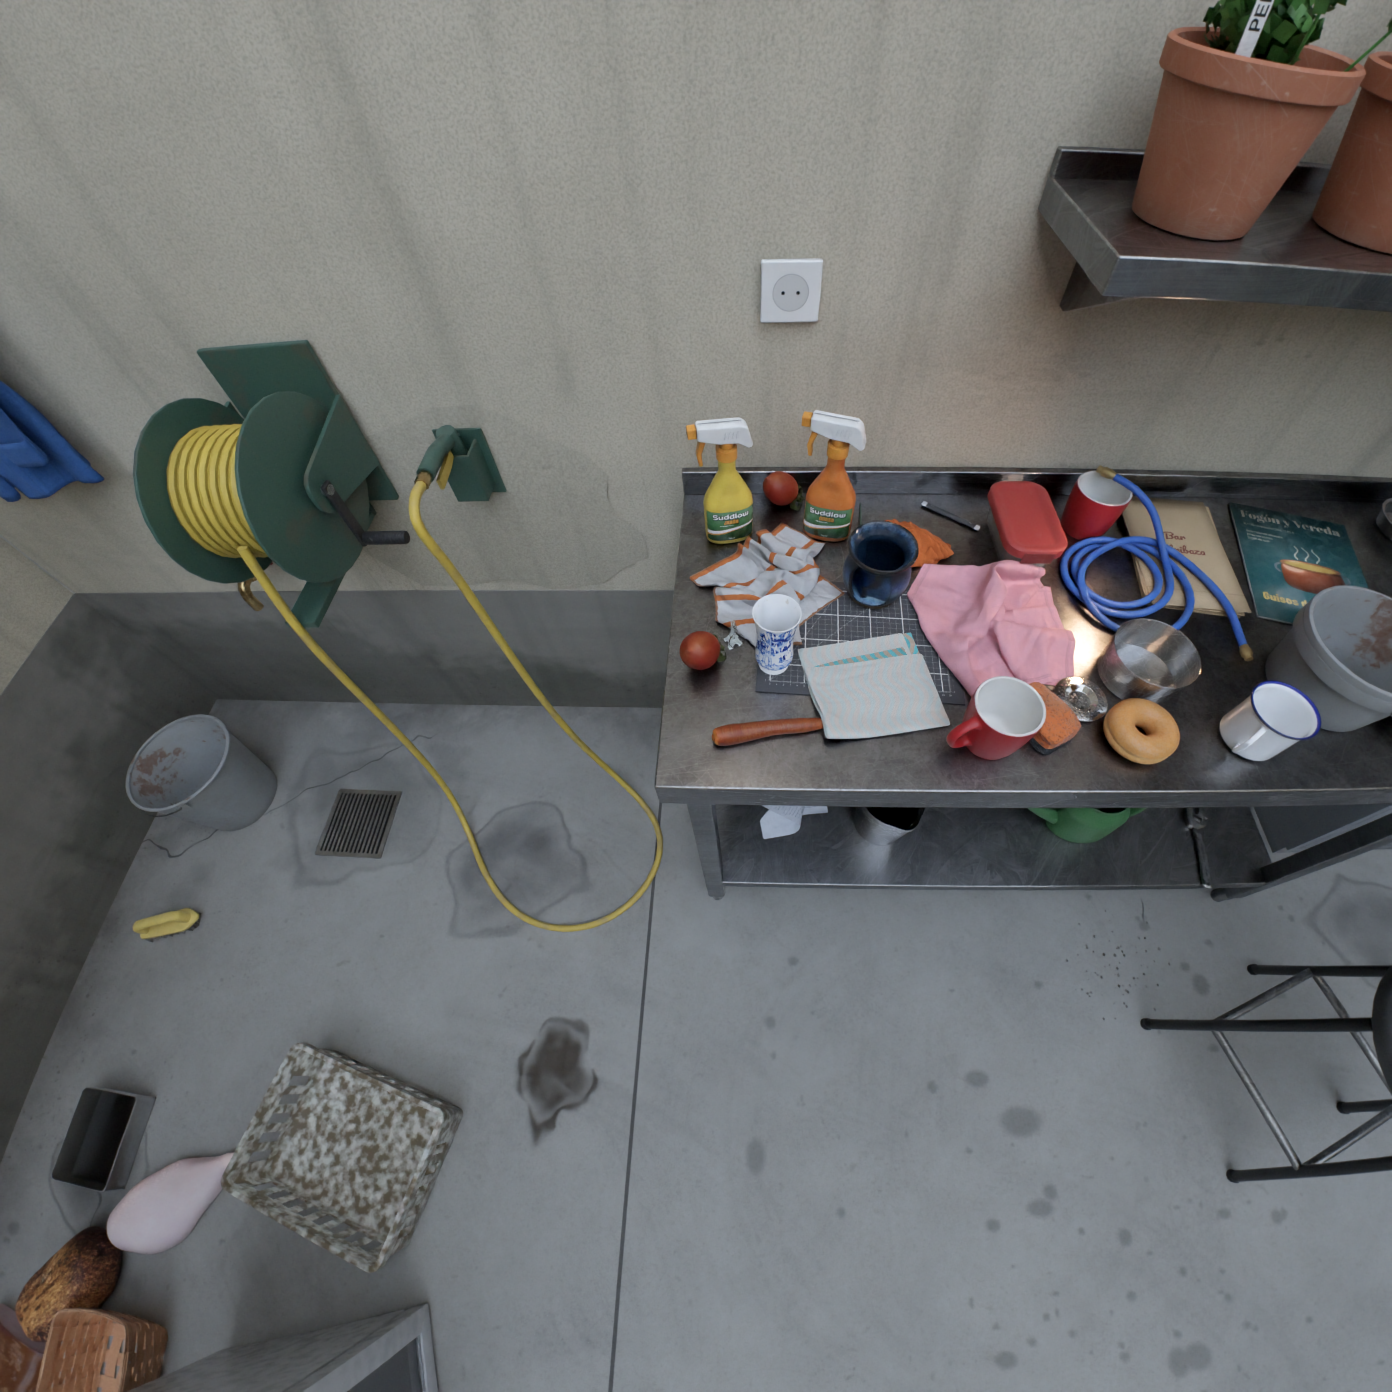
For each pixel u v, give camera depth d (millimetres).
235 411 983
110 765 1558
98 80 614
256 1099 1289
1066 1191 1149
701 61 620
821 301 835
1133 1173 1156
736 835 1408
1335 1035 1263
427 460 912
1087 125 646
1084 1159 1178
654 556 1287
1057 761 788
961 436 1010
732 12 584
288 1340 1003
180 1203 1133
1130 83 609
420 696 1840
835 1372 1010
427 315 866
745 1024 1358
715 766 805
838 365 915
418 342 902
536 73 631
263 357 904
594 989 1411
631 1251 1130
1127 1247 1087
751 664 894
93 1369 968
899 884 1330
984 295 816
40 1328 937
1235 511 1031
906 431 1007
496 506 1175
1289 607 907
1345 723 764
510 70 628
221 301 846
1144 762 763
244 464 795
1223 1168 1146
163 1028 1372
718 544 1035
